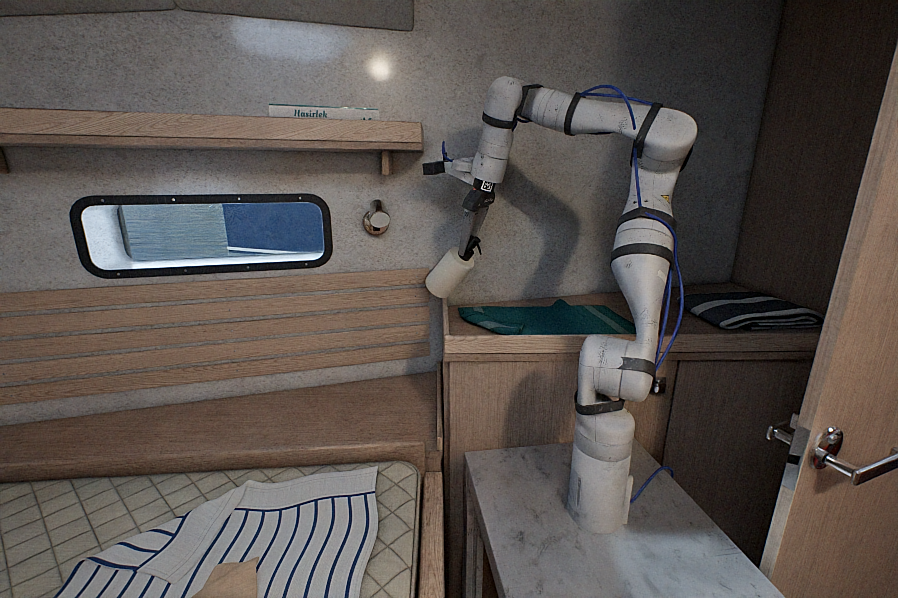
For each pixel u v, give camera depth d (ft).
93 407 3.457
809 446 1.919
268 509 2.414
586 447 2.239
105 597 1.912
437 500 2.775
